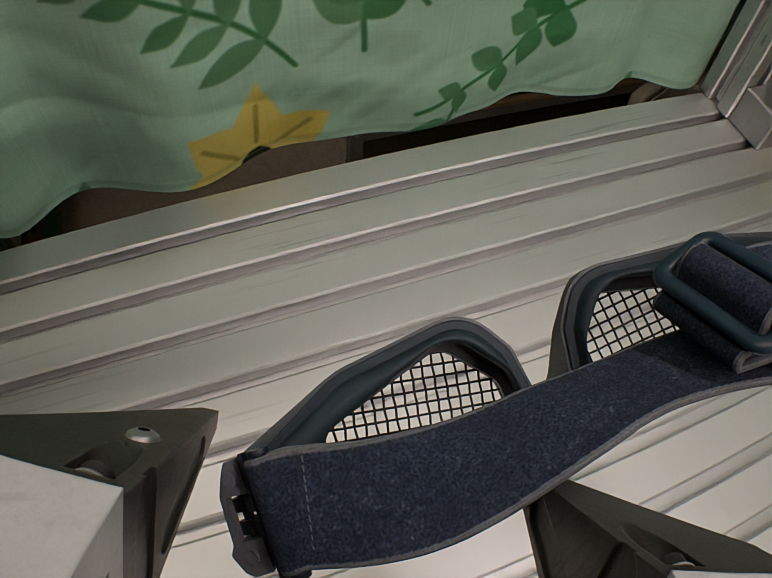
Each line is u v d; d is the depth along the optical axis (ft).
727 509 0.922
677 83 1.522
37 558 0.175
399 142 5.406
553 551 0.367
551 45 1.351
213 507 0.892
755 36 1.332
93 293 1.088
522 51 1.350
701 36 1.385
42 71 0.953
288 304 1.105
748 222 1.314
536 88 1.467
